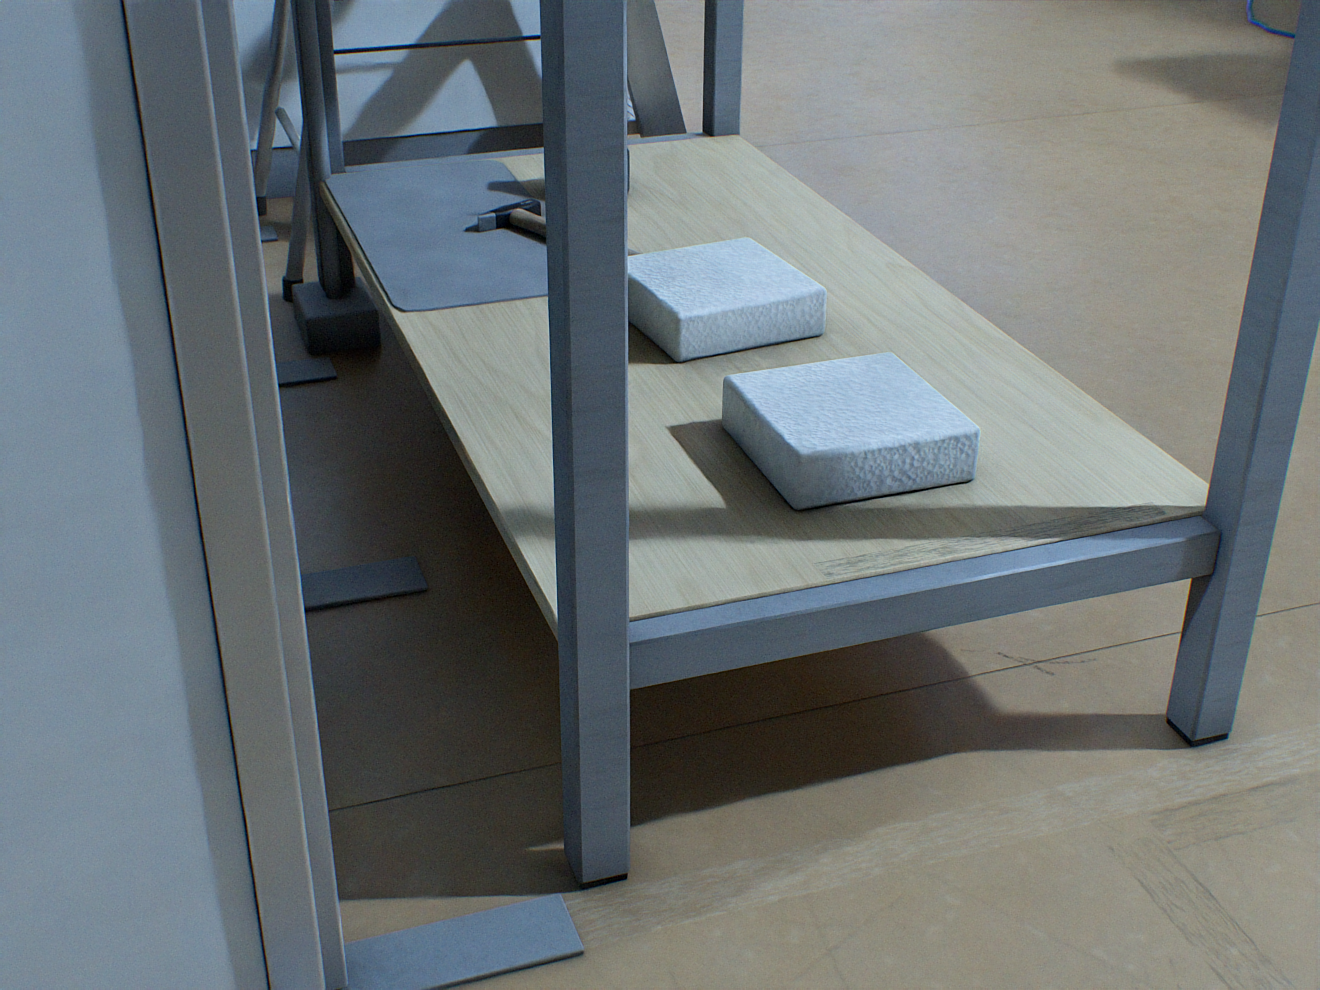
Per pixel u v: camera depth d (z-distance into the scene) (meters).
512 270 1.720
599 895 1.191
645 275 1.580
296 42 1.945
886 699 1.403
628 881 1.204
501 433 1.395
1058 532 1.253
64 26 0.709
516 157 2.070
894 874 1.212
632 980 1.119
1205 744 1.351
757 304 1.528
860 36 3.483
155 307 0.779
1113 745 1.349
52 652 0.844
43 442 0.791
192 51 0.725
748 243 1.658
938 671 1.440
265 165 2.435
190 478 0.825
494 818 1.265
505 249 1.775
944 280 2.255
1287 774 1.317
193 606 0.858
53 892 0.911
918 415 1.315
